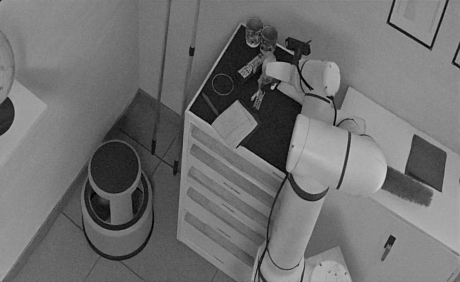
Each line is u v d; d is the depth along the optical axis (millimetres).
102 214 3099
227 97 2420
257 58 2535
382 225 2132
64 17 2524
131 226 2808
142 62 3397
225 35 2836
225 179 2440
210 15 2834
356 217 2212
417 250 2063
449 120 2175
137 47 3330
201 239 2843
